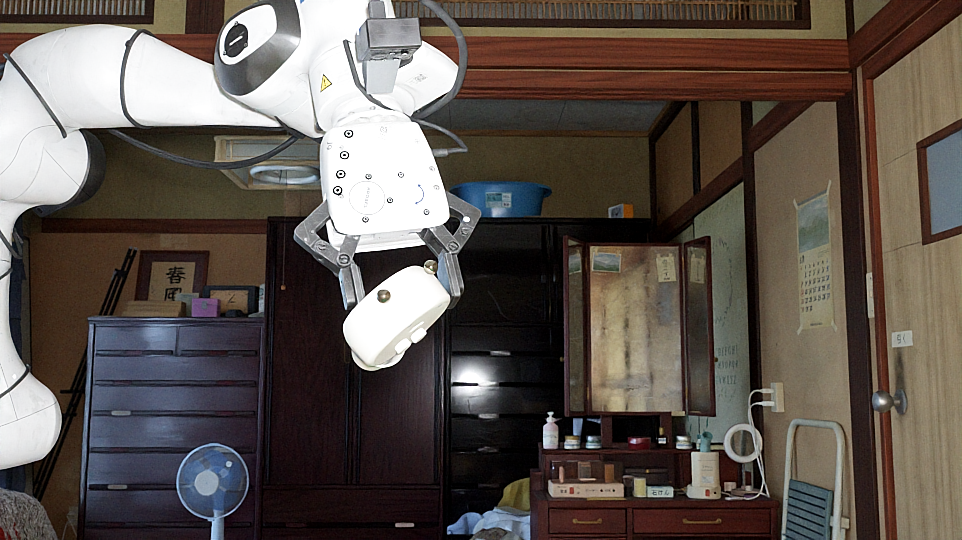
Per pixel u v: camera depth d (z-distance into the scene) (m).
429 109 0.825
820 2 2.506
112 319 4.648
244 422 4.607
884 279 2.297
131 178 5.192
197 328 4.662
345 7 0.798
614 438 4.472
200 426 4.601
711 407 3.173
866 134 2.368
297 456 4.439
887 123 2.284
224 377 4.633
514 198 4.667
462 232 0.782
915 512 2.132
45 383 5.042
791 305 2.949
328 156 0.766
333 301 4.534
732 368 3.647
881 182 2.316
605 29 2.487
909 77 2.170
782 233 3.037
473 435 4.464
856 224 2.427
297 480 4.425
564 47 2.447
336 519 4.405
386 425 4.463
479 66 2.444
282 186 4.076
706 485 2.989
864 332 2.375
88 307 5.097
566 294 3.234
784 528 2.863
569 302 3.244
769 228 3.169
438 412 4.475
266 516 4.401
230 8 2.478
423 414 4.473
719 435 3.833
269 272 4.548
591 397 3.345
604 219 4.598
